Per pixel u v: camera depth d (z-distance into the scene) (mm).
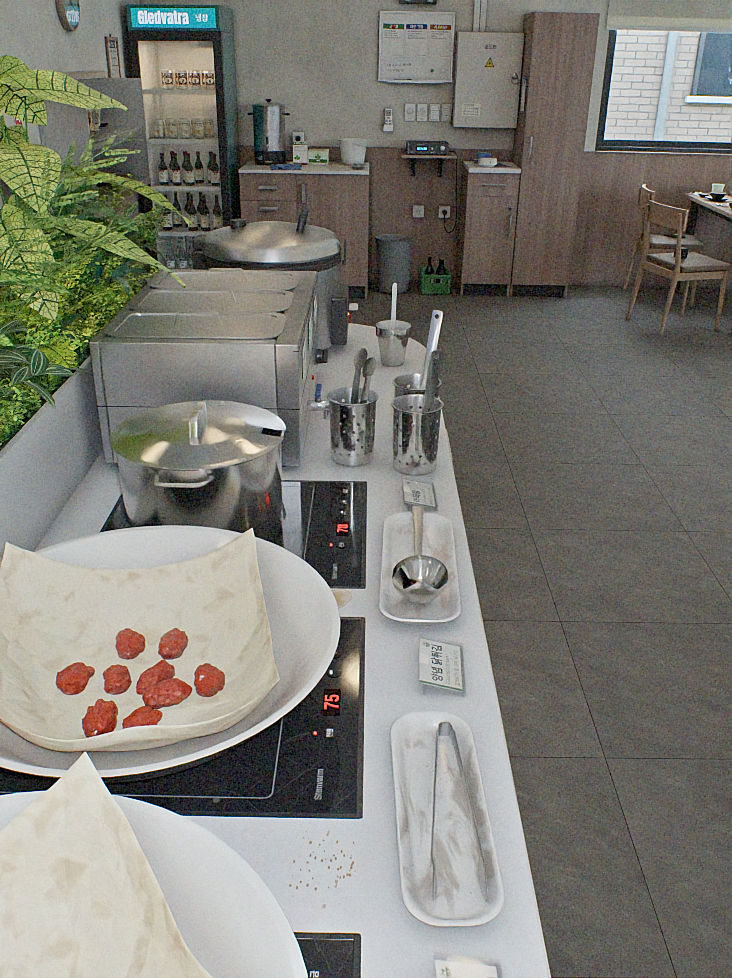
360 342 2350
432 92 6169
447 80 6117
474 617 1205
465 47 5922
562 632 2681
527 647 2610
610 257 6697
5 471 1233
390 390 2016
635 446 3979
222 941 679
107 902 719
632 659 2564
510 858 841
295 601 1093
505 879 819
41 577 1094
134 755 923
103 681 1041
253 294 1810
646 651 2599
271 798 906
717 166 6379
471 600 1242
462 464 3776
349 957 745
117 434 1335
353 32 5996
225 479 1257
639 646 2621
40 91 1585
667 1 5870
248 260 2051
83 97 1653
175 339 1518
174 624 1133
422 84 6145
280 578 1128
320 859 837
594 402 4481
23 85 1574
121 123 5238
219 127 5717
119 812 725
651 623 2729
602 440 4036
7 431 1236
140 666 1068
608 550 3132
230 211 5988
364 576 1296
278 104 5970
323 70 6109
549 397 4537
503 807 899
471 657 1124
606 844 1954
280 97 6193
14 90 1685
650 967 1685
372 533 1413
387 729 1002
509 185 6040
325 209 5994
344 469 1629
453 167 6403
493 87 6036
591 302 6328
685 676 2495
